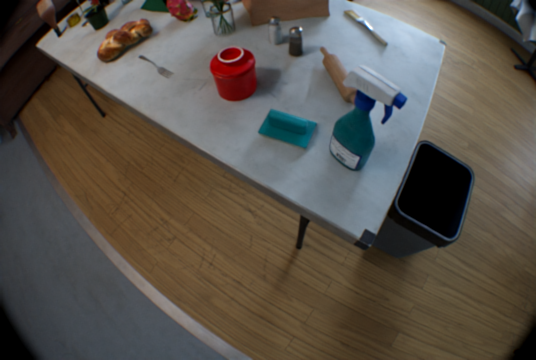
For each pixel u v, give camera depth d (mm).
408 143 564
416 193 1128
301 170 547
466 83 1639
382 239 1049
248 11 813
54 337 955
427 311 1010
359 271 1135
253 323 1055
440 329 955
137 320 1055
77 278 1140
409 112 603
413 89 637
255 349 999
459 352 873
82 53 827
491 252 1090
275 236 1232
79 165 1466
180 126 612
